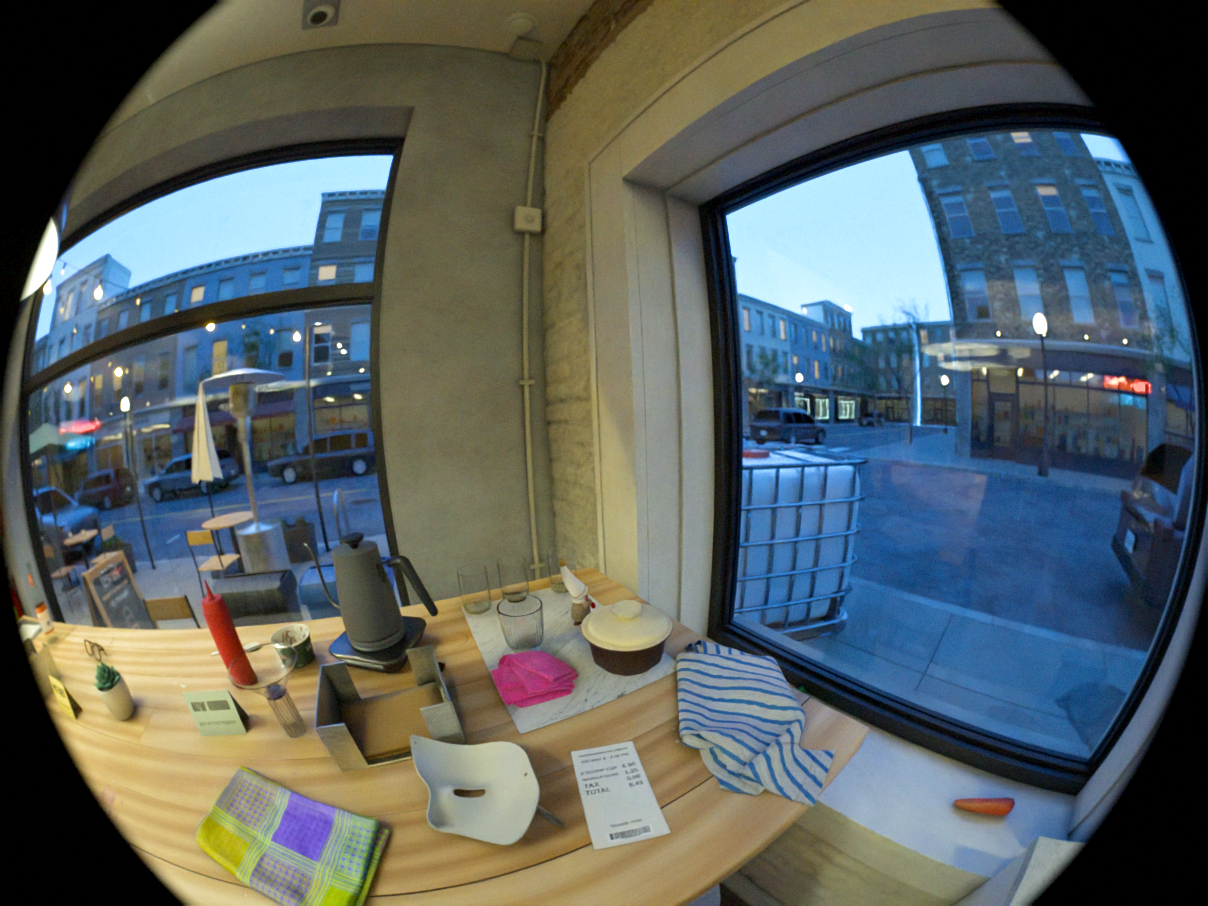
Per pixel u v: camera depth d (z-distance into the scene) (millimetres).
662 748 379
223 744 220
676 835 247
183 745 164
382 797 260
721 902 556
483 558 1306
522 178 1184
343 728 287
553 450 1357
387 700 419
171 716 194
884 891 230
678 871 201
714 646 569
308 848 141
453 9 593
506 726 421
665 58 544
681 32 468
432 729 351
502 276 1219
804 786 275
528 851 228
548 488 1413
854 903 268
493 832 241
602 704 471
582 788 319
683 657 543
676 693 486
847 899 292
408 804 262
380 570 539
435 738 353
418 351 1110
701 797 295
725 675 488
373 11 425
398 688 471
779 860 501
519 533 1370
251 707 320
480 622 700
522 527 1374
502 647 615
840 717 370
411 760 332
